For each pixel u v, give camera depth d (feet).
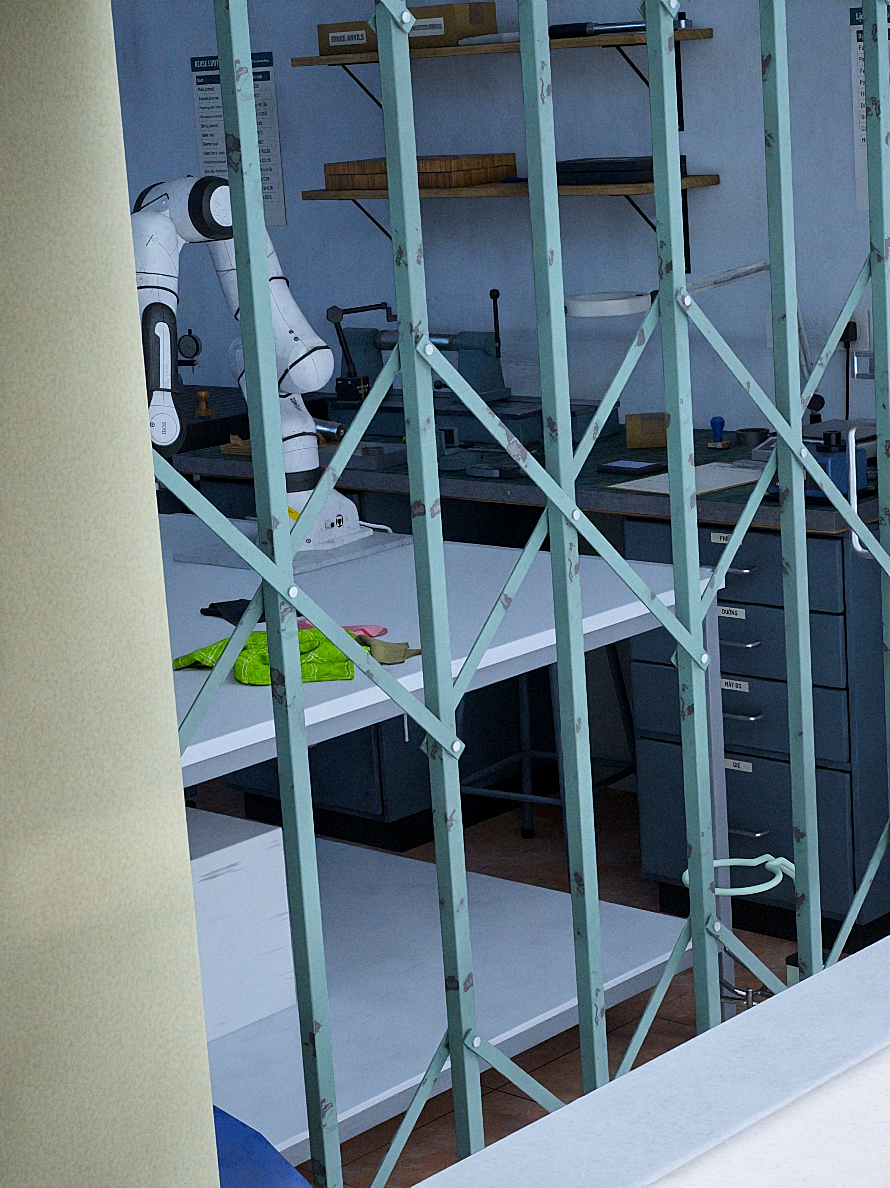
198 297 21.403
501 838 18.246
